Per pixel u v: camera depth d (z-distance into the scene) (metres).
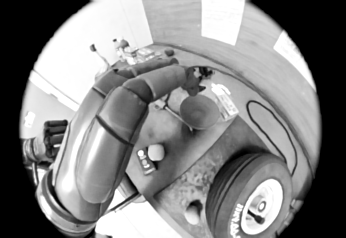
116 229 0.717
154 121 0.296
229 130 0.247
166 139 0.269
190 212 0.151
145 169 0.230
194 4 0.162
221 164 0.217
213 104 0.240
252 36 0.145
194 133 0.248
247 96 0.288
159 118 0.298
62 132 0.091
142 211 0.838
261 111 0.256
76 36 0.202
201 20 0.231
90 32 0.257
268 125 0.231
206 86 0.326
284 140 0.194
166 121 0.290
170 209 0.189
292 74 0.104
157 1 0.208
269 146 0.206
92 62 0.458
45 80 0.205
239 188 0.111
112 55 0.539
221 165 0.216
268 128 0.228
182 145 0.256
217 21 0.190
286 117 0.217
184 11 0.224
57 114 0.454
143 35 0.550
